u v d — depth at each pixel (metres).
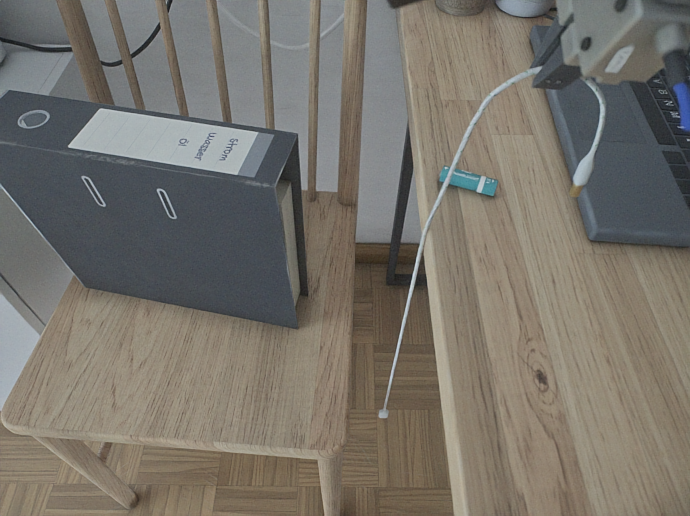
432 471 1.016
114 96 0.947
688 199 0.414
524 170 0.459
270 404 0.623
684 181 0.427
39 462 1.016
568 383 0.333
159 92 0.939
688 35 0.210
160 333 0.681
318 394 0.632
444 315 0.364
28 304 0.722
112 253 0.620
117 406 0.619
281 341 0.676
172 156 0.471
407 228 1.237
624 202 0.412
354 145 0.749
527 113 0.511
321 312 0.705
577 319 0.363
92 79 0.706
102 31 0.847
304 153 1.052
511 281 0.383
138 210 0.527
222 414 0.614
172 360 0.657
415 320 1.230
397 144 1.032
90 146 0.478
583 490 0.293
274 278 0.585
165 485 0.993
